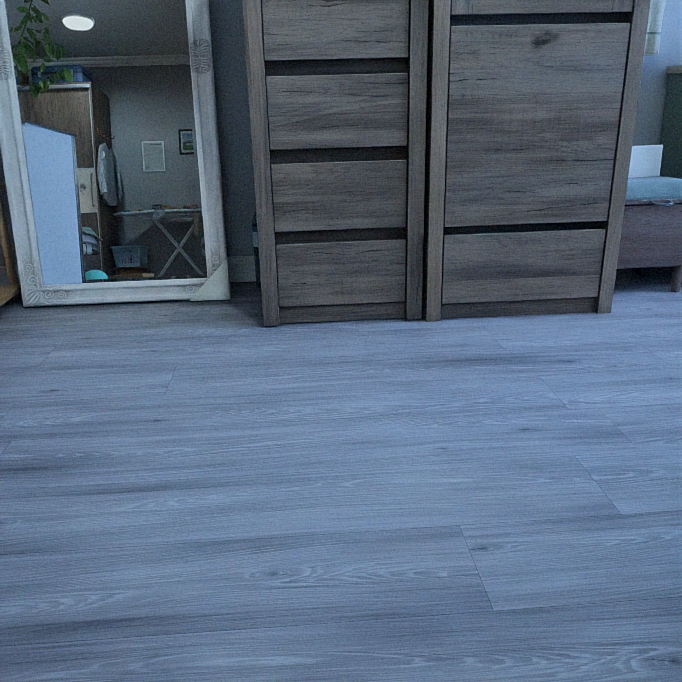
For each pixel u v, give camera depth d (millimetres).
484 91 1819
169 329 2042
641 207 2132
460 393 1552
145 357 1823
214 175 2226
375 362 1746
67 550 1042
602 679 787
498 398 1521
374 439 1355
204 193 2242
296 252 1969
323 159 1921
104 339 1971
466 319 2059
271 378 1664
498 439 1341
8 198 2206
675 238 2177
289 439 1364
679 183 2132
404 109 1846
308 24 1752
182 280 2312
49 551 1041
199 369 1732
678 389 1541
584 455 1274
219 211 2251
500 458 1272
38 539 1070
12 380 1694
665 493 1147
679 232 2171
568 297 2053
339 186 1909
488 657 823
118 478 1239
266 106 1808
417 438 1354
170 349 1877
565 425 1390
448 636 857
